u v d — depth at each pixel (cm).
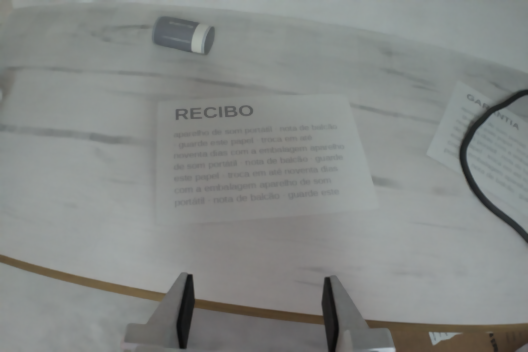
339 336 14.7
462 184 31.5
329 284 17.1
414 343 46.7
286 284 26.4
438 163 32.3
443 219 29.7
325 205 29.4
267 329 46.9
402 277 27.2
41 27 37.3
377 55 38.1
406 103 35.3
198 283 25.9
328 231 28.5
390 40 39.5
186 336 15.7
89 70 34.3
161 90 33.6
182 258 26.6
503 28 36.2
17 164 28.9
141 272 25.9
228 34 37.8
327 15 39.2
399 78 36.8
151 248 26.8
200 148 30.9
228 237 27.7
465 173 31.5
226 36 37.6
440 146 33.1
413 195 30.5
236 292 25.8
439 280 27.2
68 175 28.9
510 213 30.5
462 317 25.9
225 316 47.3
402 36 40.0
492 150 33.5
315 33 38.9
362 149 32.1
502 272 27.8
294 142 31.9
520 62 39.4
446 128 34.1
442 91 36.6
